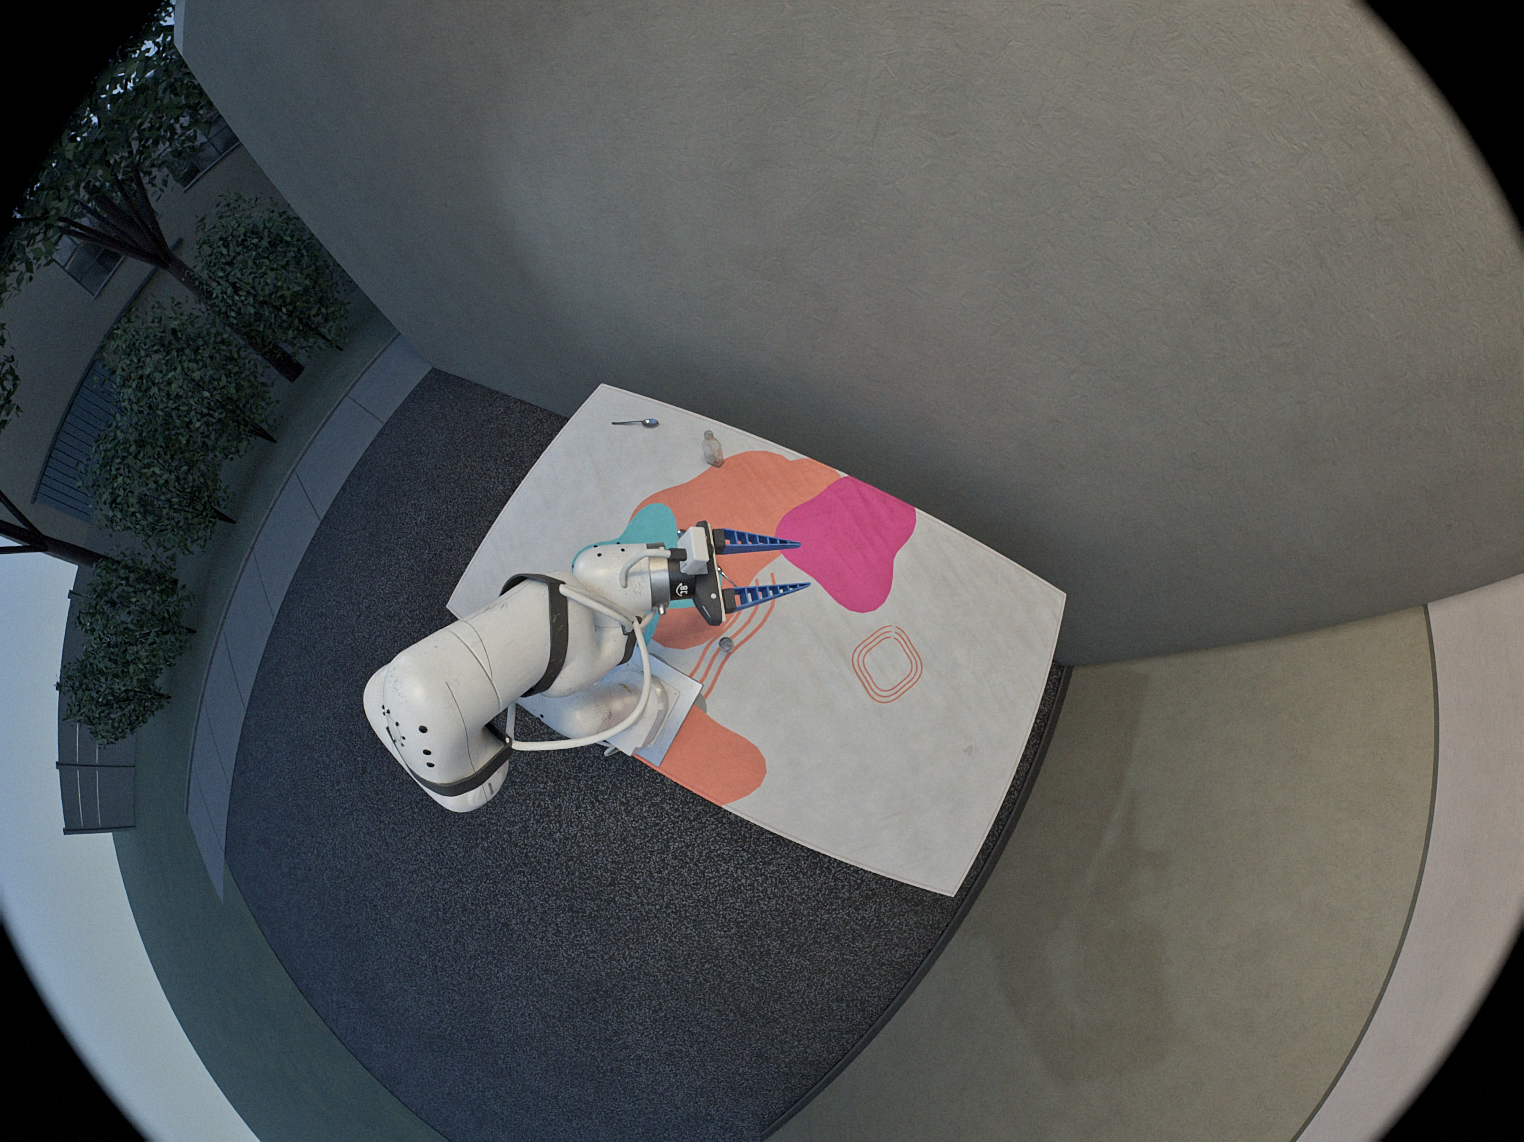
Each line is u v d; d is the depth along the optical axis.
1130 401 0.405
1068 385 0.466
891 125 0.254
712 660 0.693
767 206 0.445
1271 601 0.408
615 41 0.190
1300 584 0.321
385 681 0.156
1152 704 0.820
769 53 0.199
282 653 1.415
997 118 0.188
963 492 0.887
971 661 0.683
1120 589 0.783
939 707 0.659
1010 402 0.575
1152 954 0.351
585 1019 0.922
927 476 0.917
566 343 1.114
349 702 1.350
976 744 0.634
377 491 1.760
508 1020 0.866
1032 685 0.663
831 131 0.290
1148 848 0.566
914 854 0.574
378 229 0.681
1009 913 0.870
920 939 1.074
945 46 0.133
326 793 1.168
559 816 1.254
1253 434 0.267
